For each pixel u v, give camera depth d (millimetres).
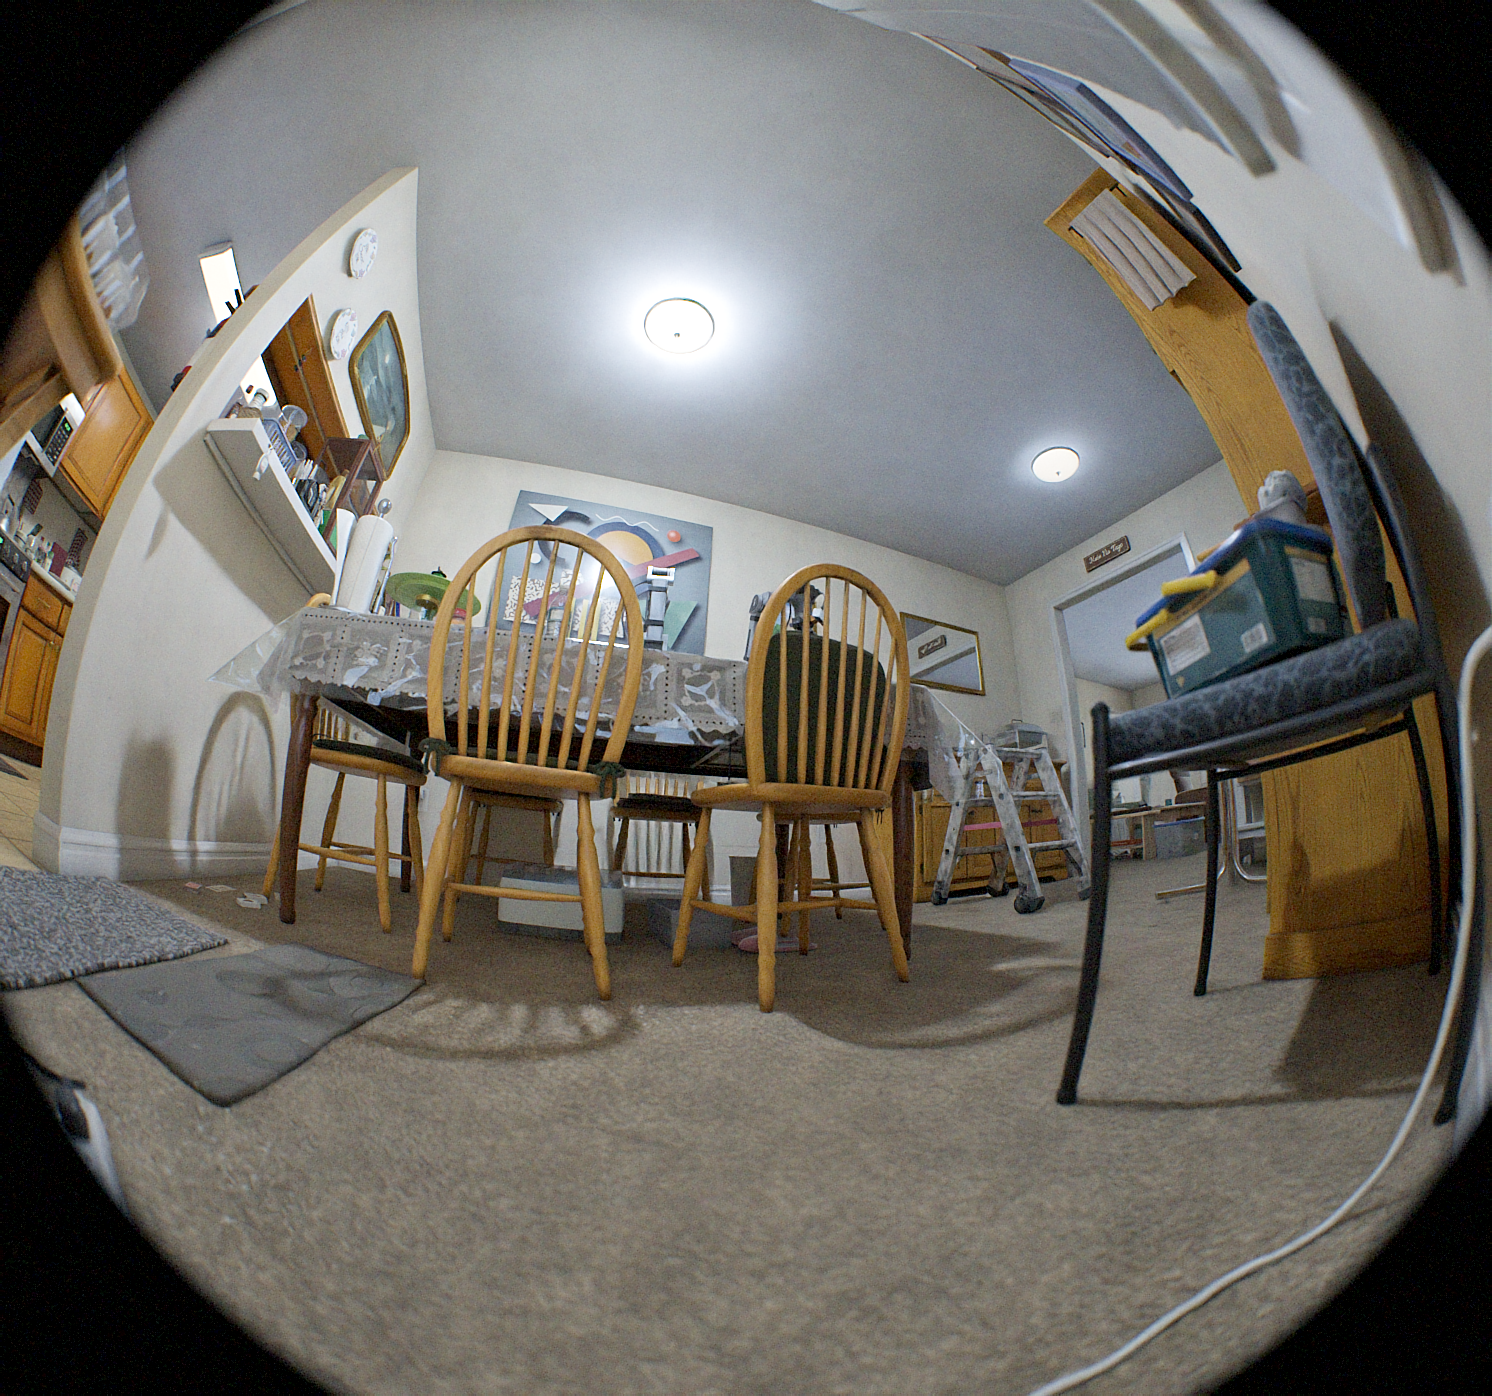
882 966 1202
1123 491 2830
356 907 1151
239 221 703
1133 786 6752
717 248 1602
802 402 2457
